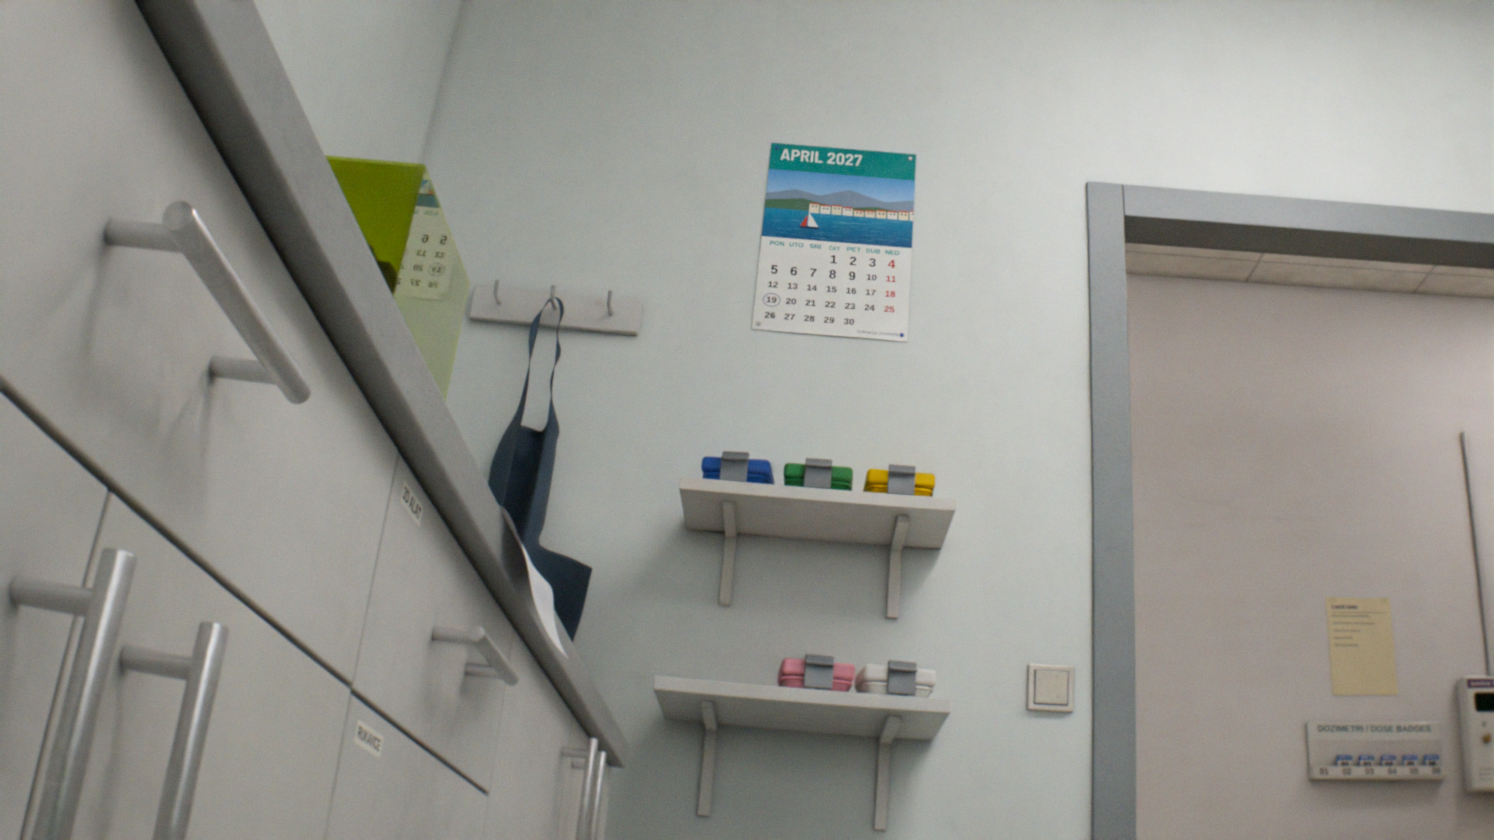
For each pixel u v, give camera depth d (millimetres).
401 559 878
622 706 2341
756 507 2383
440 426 886
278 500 661
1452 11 3239
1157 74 3097
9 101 408
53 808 381
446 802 1013
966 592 2476
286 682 676
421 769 940
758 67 3060
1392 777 3777
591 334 2712
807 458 2422
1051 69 3091
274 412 652
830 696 2120
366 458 798
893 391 2678
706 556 2492
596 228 2835
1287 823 3739
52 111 435
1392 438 4385
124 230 477
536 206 2856
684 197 2882
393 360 777
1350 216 2913
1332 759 3829
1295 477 4306
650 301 2755
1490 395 4474
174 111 527
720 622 2429
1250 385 4470
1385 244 2924
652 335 2717
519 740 1287
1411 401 4456
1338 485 4295
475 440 2585
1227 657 3998
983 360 2719
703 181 2904
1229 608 4078
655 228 2841
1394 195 2957
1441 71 3141
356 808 793
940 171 2941
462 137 2935
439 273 2765
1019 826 2259
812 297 2773
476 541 1030
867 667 2217
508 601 1177
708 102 3007
